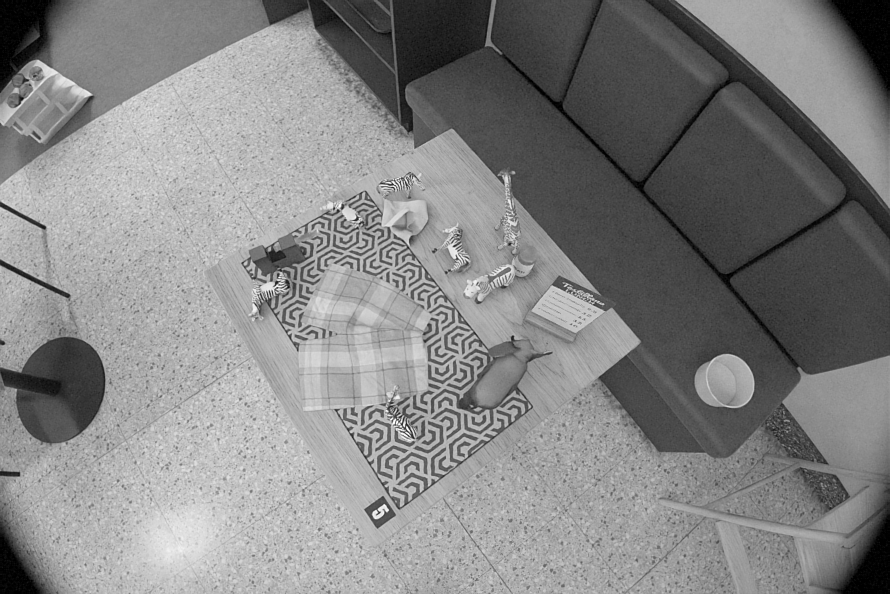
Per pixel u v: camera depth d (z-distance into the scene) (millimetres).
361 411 858
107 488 1447
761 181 981
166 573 1368
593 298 727
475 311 933
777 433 1559
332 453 832
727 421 1146
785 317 1138
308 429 845
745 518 1122
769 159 930
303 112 1993
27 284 1683
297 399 862
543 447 1553
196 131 1948
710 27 964
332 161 1909
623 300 1250
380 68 1967
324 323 905
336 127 1969
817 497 1505
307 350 888
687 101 1029
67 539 1376
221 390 1580
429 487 817
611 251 1299
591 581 1411
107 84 2044
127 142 1924
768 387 1180
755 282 1169
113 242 1757
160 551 1390
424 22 1459
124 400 1551
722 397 1159
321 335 905
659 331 1224
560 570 1421
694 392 1170
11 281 1685
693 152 1106
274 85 2044
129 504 1434
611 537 1459
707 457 1553
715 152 1048
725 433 1136
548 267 971
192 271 1725
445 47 1630
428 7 1411
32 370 1550
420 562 1420
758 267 1136
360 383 873
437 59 1662
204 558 1392
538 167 1387
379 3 1378
